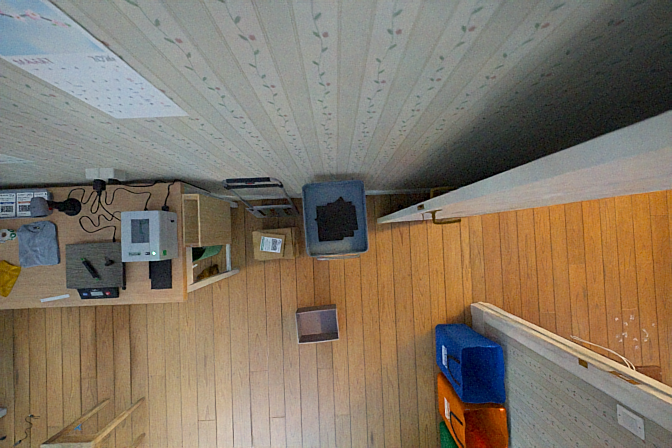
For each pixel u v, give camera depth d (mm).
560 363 1221
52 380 2018
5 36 377
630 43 449
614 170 367
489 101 635
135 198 1245
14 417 2013
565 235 2038
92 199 1245
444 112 685
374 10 362
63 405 2014
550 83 566
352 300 2029
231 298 2030
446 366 1803
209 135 774
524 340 1454
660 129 258
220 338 2023
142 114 623
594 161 325
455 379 1641
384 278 2032
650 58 493
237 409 2011
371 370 2017
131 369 2019
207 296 2031
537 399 1395
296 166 1161
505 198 737
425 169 1318
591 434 1099
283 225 2042
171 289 1235
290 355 2020
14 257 1240
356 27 390
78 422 1765
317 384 2015
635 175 466
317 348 2021
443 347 1846
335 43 421
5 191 1220
